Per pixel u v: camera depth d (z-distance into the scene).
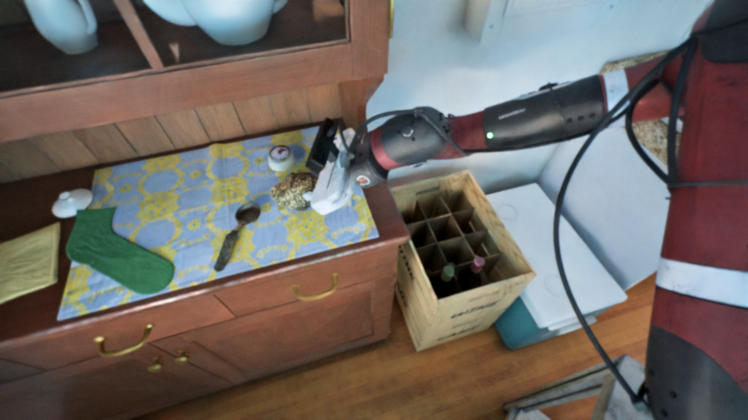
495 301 1.082
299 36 0.538
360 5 0.412
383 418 1.232
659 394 0.342
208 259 0.668
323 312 0.931
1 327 0.593
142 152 0.843
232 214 0.734
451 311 1.025
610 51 1.056
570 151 1.331
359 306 0.975
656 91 0.466
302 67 0.453
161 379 0.978
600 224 1.275
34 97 0.389
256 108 0.837
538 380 1.301
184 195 0.770
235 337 0.890
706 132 0.324
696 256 0.318
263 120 0.870
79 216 0.730
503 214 1.342
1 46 0.531
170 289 0.631
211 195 0.768
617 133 1.120
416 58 0.876
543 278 1.174
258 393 1.288
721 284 0.302
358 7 0.413
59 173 0.819
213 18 0.469
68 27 0.481
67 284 0.640
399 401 1.264
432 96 0.992
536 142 0.586
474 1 0.772
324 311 0.927
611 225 1.229
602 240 1.284
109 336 0.689
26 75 0.479
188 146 0.867
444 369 1.329
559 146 1.381
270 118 0.871
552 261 1.213
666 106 0.471
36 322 0.598
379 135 0.571
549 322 1.083
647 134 1.020
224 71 0.428
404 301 1.363
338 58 0.458
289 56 0.436
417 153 0.547
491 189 1.512
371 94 0.608
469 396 1.271
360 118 0.717
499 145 0.612
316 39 0.531
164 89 0.424
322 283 0.781
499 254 1.110
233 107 0.818
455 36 0.859
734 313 0.295
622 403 0.612
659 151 0.992
